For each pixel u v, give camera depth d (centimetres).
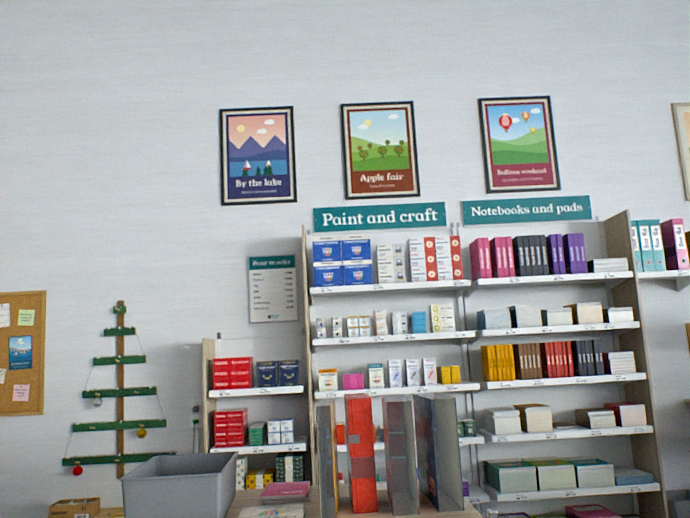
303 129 406.9
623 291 372.8
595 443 372.7
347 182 399.7
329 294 373.4
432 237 359.6
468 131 409.2
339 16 421.2
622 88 416.9
